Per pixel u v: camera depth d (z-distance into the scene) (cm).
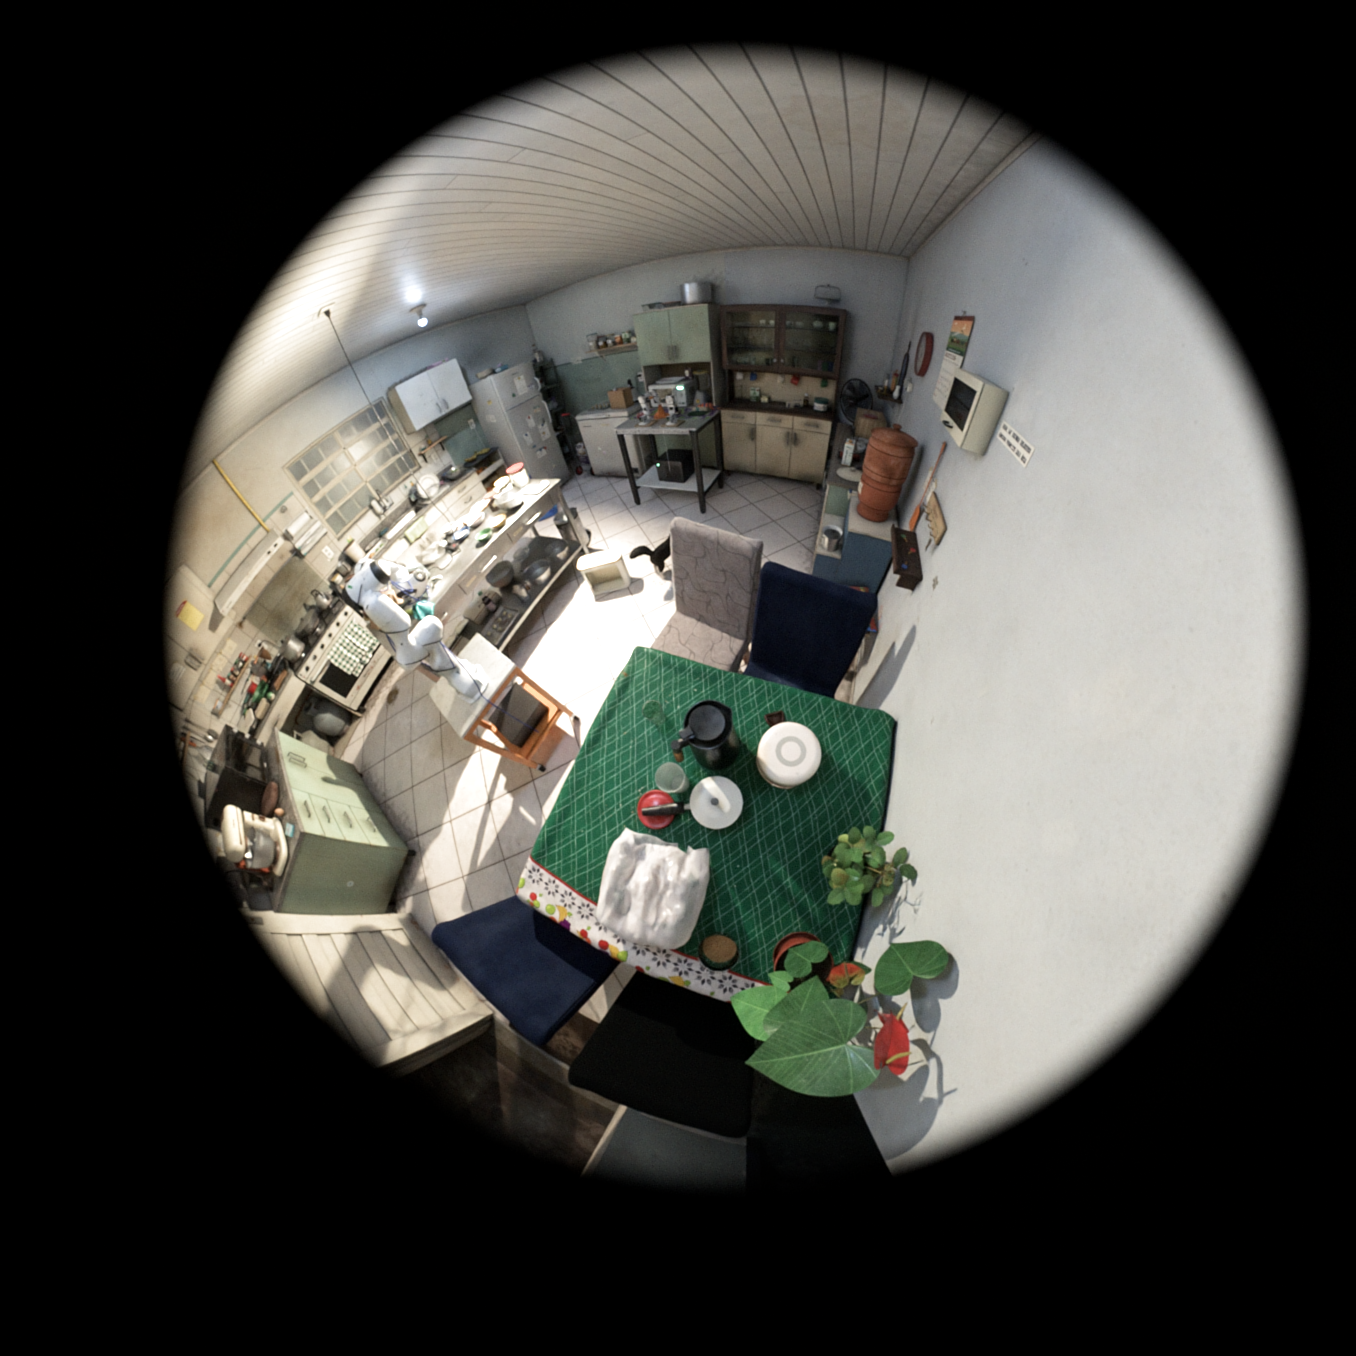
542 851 71.3
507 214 46.2
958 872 38.2
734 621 153.3
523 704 149.7
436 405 185.8
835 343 206.0
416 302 81.7
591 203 61.1
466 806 136.9
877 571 162.3
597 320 250.4
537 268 127.8
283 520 90.0
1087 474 27.9
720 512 302.6
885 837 59.9
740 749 93.6
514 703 149.9
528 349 274.9
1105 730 21.1
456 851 118.3
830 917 61.6
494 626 190.7
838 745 92.9
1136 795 13.8
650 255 171.8
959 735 56.8
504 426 257.9
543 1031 28.1
